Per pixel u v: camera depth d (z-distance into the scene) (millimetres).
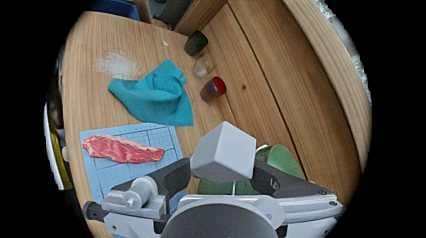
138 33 361
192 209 56
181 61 435
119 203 80
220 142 133
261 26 357
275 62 347
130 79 304
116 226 71
